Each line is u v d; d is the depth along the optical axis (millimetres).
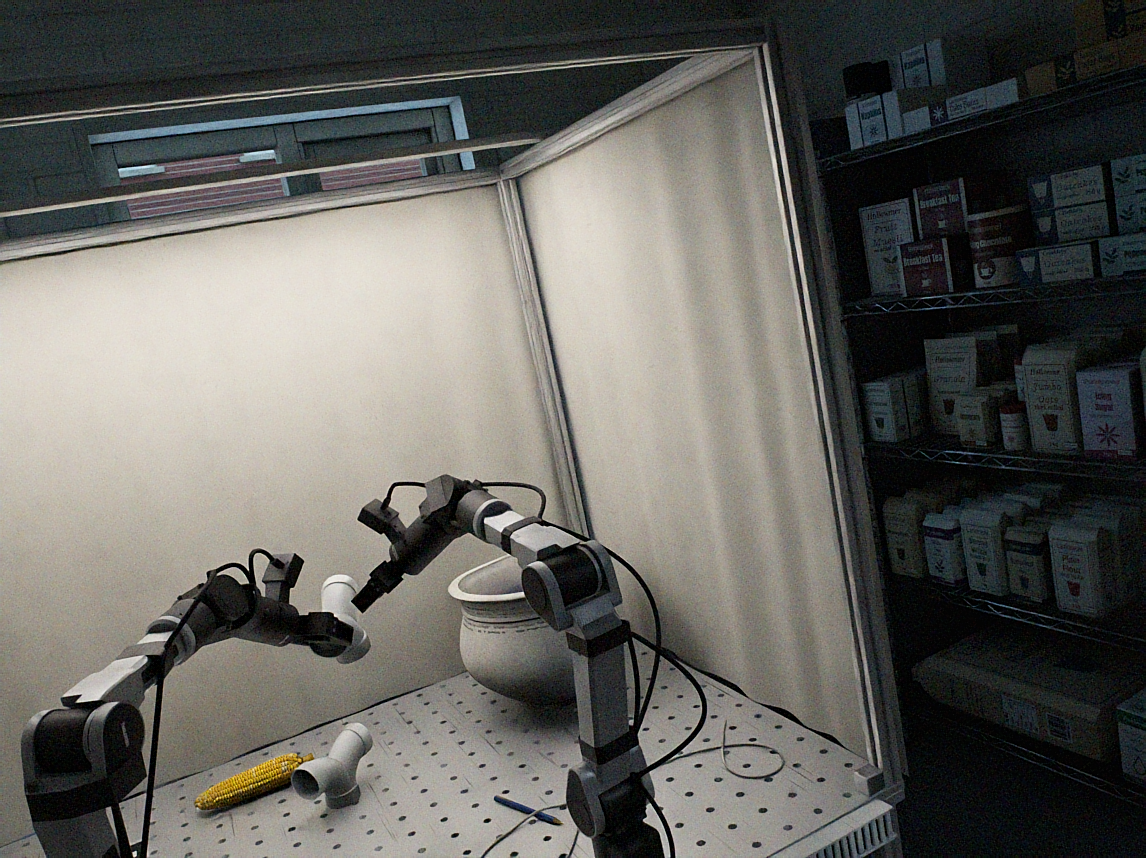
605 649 1012
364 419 1769
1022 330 2466
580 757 1450
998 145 2390
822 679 1349
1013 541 2163
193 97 798
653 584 1772
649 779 1100
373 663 1812
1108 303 2237
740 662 1532
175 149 2393
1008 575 2208
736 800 1250
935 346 2382
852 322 2507
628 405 1670
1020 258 1968
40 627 1546
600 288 1658
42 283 1524
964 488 2544
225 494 1667
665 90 1259
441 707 1737
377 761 1574
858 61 2719
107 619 1599
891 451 2599
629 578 1844
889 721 1200
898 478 2617
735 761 1347
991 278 2049
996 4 2294
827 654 1313
